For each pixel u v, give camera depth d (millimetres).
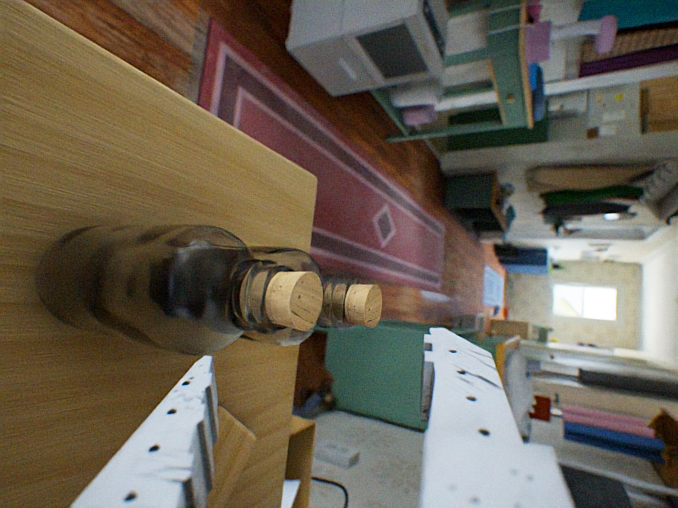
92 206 148
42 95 133
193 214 190
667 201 3492
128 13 931
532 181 3259
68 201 141
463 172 3539
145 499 58
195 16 1101
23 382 131
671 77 4429
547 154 3053
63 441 142
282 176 251
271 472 249
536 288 8339
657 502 932
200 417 76
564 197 3473
